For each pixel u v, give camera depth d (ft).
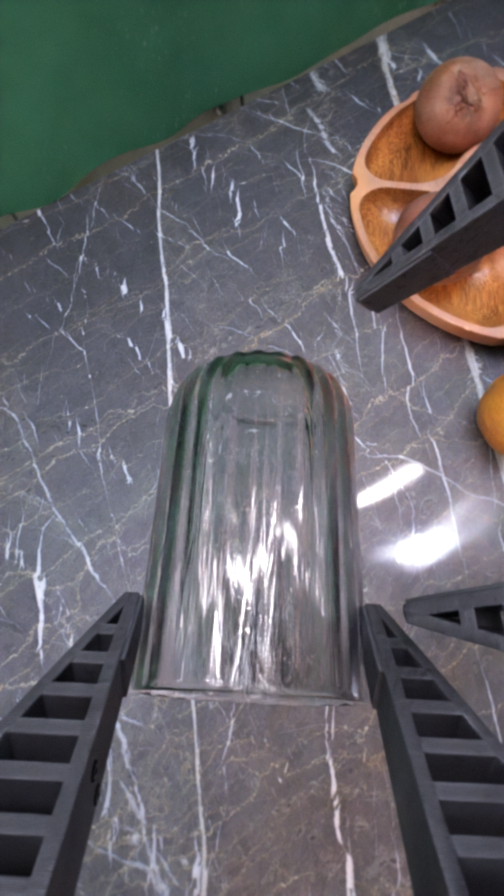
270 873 1.188
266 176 1.849
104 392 1.622
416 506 1.430
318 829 1.208
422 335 1.597
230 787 1.249
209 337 1.655
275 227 1.773
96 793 0.376
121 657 0.439
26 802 0.349
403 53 1.989
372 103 1.920
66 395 1.629
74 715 0.409
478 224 0.463
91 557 1.457
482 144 0.468
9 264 1.814
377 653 0.455
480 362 1.552
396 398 1.537
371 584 1.373
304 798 1.230
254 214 1.798
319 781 1.239
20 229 1.861
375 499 1.445
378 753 1.247
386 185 1.657
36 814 0.319
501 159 0.461
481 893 0.323
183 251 1.772
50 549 1.474
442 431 1.493
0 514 1.520
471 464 1.455
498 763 0.368
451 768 0.375
